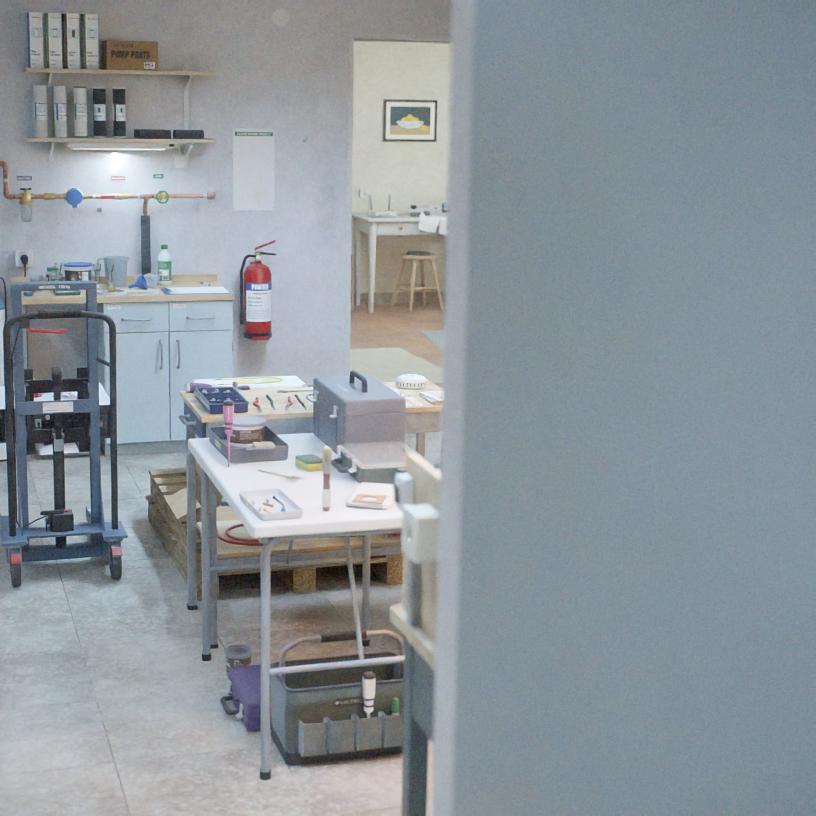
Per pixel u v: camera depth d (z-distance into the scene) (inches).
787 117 50.97
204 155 311.74
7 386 215.66
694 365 56.76
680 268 57.16
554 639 67.86
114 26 301.45
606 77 60.92
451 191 80.20
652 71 57.97
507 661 72.14
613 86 60.50
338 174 320.79
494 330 71.09
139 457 298.31
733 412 54.78
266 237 318.95
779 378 52.28
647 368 59.64
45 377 311.25
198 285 307.98
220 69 309.22
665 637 59.75
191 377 298.89
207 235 315.21
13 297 220.42
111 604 214.94
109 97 303.89
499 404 71.13
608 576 63.33
